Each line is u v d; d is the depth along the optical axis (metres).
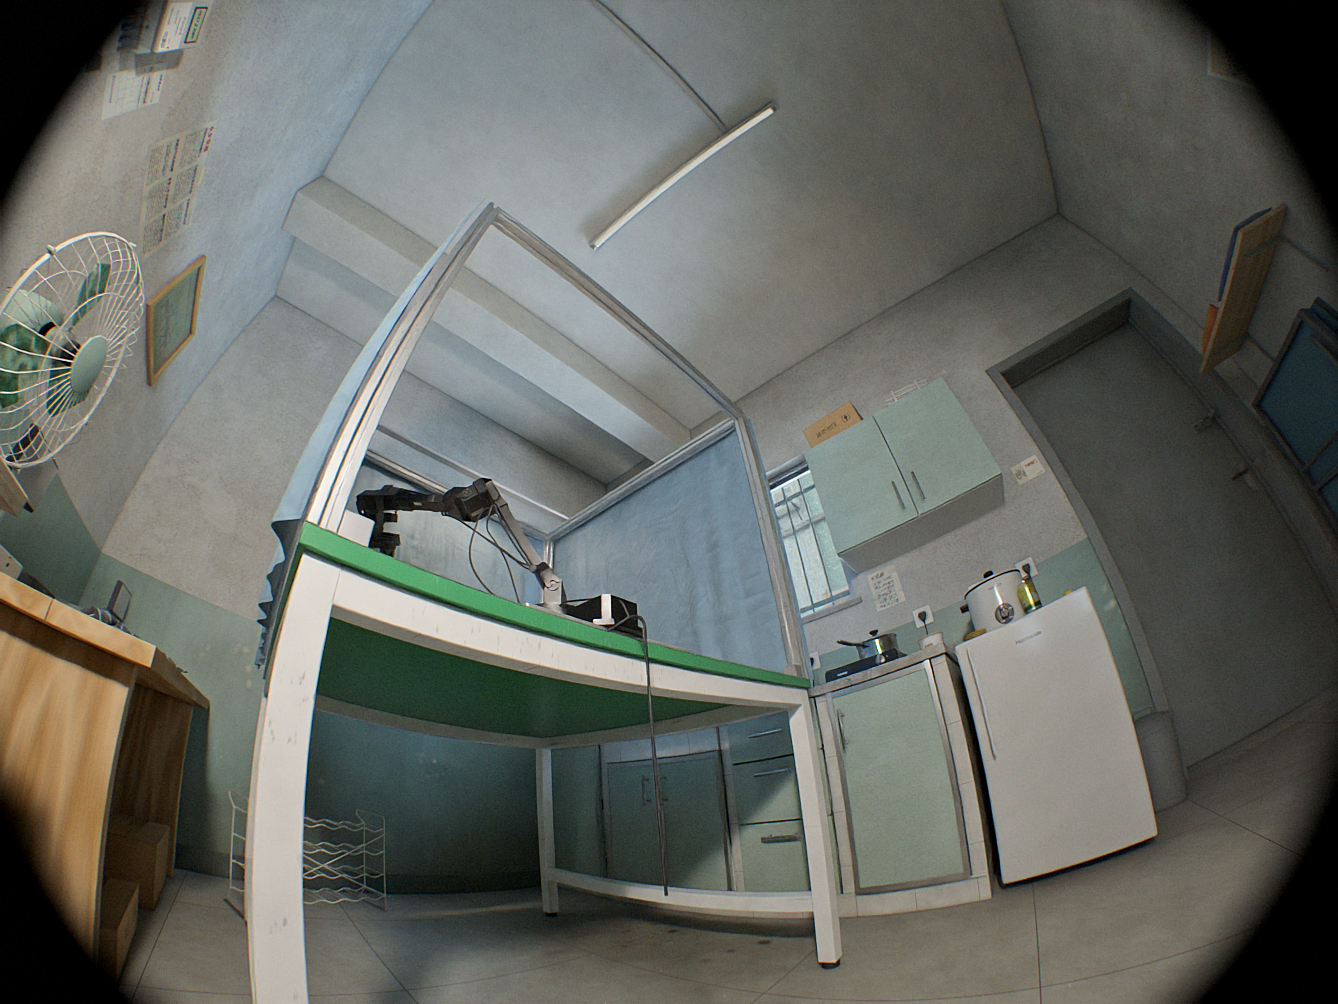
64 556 0.578
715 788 1.487
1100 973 0.240
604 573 1.975
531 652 0.555
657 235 2.078
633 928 1.137
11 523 0.323
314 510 0.388
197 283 0.907
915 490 1.687
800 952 0.785
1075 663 0.871
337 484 0.430
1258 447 0.756
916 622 1.746
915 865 0.911
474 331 2.170
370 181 1.535
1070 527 1.382
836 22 1.093
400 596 0.445
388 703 1.099
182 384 1.189
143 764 0.653
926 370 2.161
